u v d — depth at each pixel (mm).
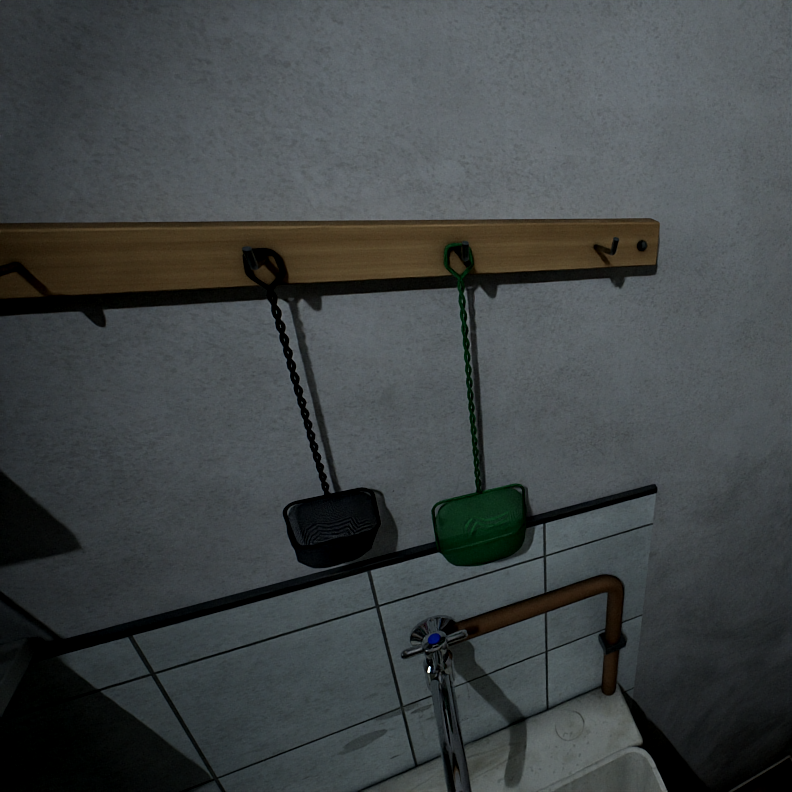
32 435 397
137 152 353
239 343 431
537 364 568
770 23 513
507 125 448
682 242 581
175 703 547
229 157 375
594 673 880
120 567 468
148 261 365
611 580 755
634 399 654
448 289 488
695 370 678
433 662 578
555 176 486
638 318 601
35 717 488
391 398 511
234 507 490
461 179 451
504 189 470
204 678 549
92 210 356
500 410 573
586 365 597
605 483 697
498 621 679
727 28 496
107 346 393
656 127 508
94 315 381
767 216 618
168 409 429
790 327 723
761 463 837
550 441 624
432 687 599
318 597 568
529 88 443
